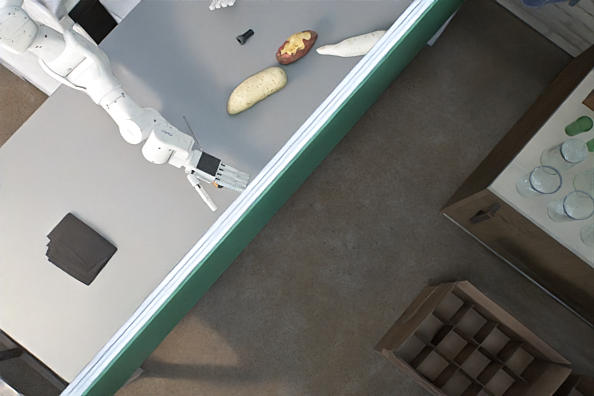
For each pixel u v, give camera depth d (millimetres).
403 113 3188
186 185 2394
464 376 2849
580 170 2223
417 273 3096
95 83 2278
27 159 2405
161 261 2361
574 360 3048
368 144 3170
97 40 2642
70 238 2358
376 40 2393
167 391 3030
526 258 2777
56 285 2350
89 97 2433
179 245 2368
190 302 2123
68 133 2417
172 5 2476
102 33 2639
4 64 3024
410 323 2771
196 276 1683
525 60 3221
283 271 3096
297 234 3117
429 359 2858
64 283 2351
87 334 2330
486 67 3216
